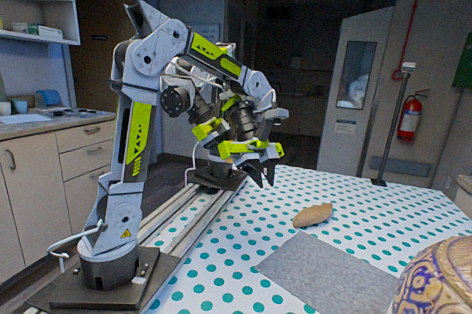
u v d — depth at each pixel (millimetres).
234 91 583
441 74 2455
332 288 547
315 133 5713
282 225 772
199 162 3545
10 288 1464
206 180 929
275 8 5759
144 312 460
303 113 5668
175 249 586
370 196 1013
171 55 406
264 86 572
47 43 1960
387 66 2568
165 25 387
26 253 1470
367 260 647
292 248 661
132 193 430
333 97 2818
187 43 416
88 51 3256
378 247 701
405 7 2392
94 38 3175
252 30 4072
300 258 631
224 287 534
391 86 2606
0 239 1330
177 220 758
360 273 596
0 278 1360
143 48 374
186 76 578
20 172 1371
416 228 809
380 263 639
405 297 320
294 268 596
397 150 2758
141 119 401
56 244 404
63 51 2076
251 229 740
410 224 830
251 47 4088
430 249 348
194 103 635
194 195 881
